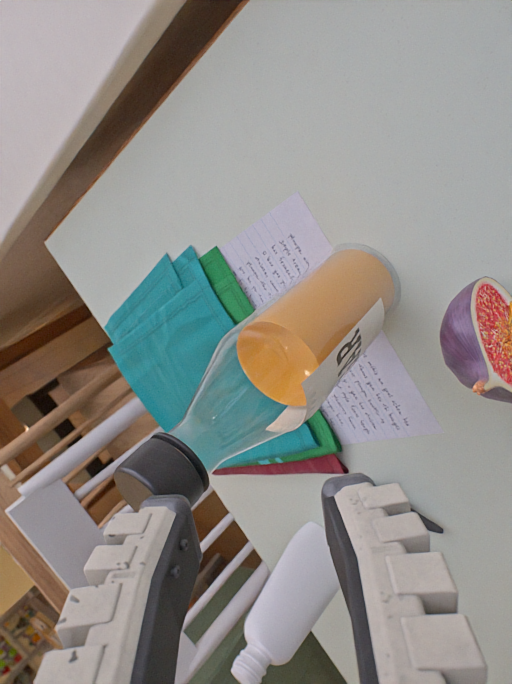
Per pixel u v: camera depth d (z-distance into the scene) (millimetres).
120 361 451
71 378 1387
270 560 538
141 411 743
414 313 257
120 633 90
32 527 639
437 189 215
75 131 303
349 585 94
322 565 408
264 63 231
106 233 386
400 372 283
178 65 352
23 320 1620
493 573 330
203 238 322
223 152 274
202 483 162
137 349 424
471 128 194
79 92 279
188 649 729
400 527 103
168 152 299
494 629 363
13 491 911
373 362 292
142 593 99
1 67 309
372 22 195
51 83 289
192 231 325
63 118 300
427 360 268
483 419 267
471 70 184
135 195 340
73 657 86
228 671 2103
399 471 331
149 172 319
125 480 157
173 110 279
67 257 444
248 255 306
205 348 360
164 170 310
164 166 308
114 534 115
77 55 264
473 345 192
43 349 2637
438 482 314
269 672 2234
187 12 286
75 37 258
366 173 231
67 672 84
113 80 264
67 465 674
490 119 189
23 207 391
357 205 243
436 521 336
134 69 267
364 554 99
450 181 210
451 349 203
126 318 424
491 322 202
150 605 97
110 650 87
